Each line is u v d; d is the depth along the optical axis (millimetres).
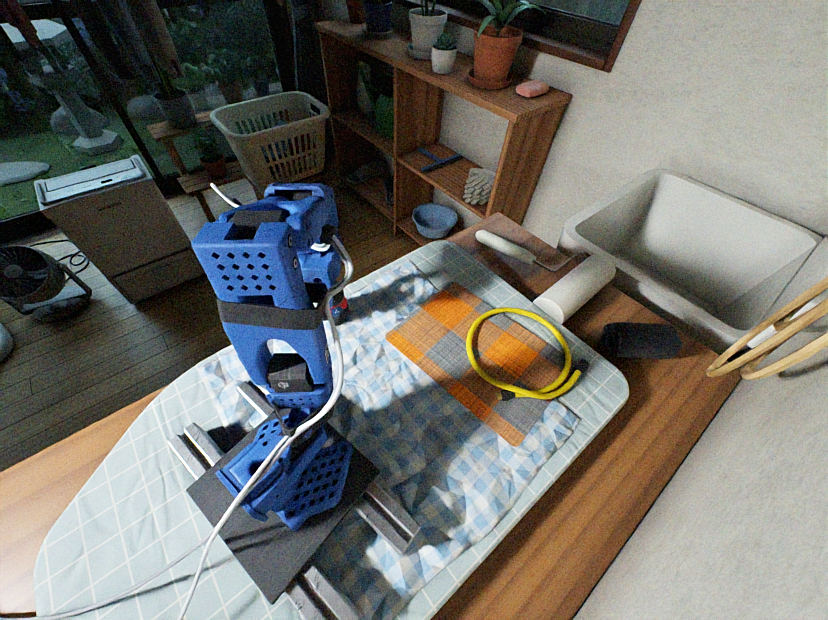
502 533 347
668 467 421
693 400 478
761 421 355
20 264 1376
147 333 1408
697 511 314
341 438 363
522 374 457
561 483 406
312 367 258
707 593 226
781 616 175
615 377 461
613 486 406
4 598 328
